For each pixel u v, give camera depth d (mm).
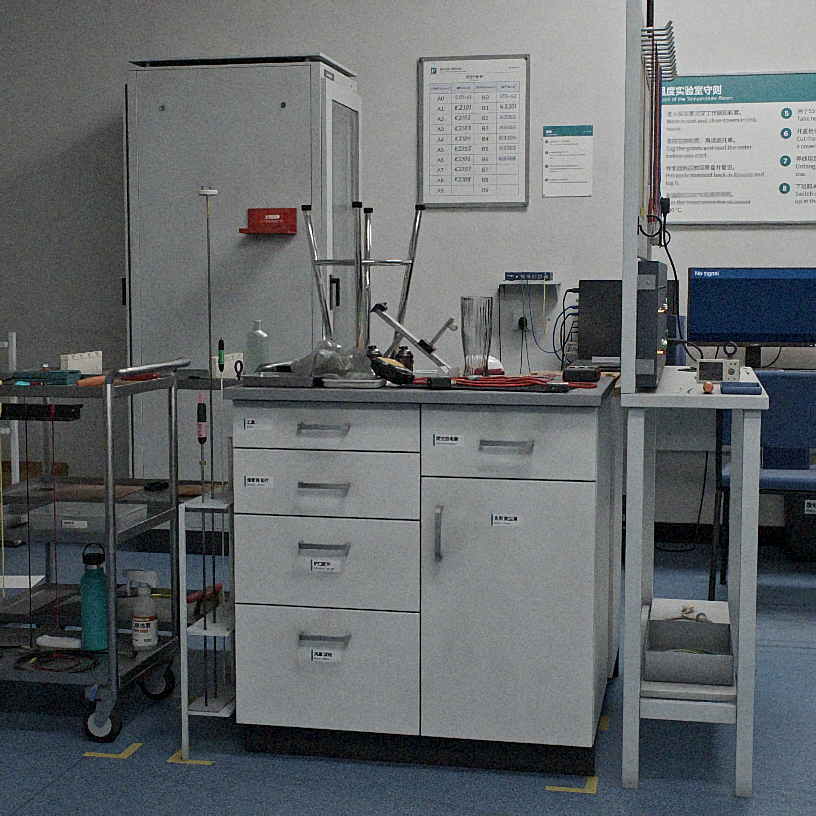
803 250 5742
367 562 3151
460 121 5960
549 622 3079
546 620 3080
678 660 3135
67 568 5417
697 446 5839
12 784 3113
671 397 2976
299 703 3215
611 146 5859
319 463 3152
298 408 3150
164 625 3882
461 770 3203
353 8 6025
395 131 6037
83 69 6297
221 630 3260
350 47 6043
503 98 5915
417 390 3087
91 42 6278
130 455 5709
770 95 5697
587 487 3035
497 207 5979
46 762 3254
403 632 3149
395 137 6040
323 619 3185
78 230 6374
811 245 5734
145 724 3530
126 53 6250
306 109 5425
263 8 6105
